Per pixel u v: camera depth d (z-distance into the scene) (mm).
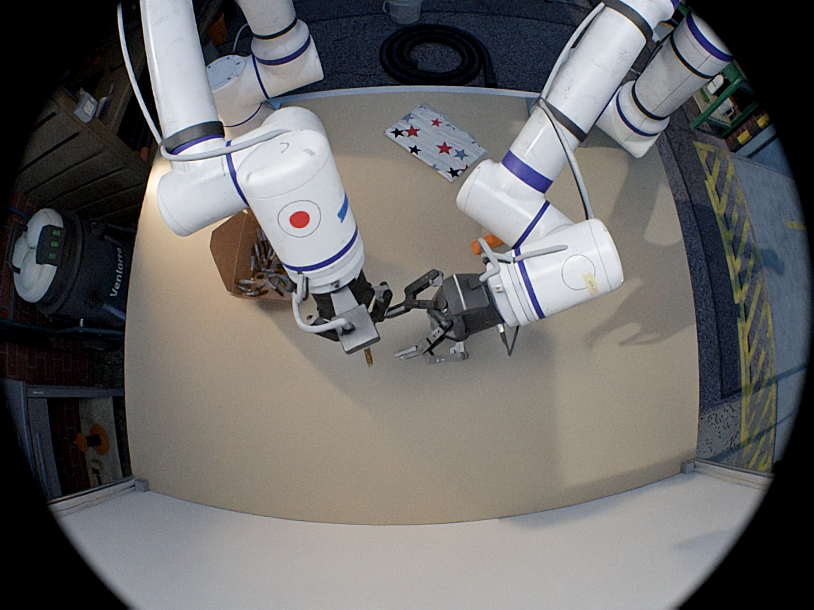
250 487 866
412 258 975
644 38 335
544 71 1974
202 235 995
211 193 404
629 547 529
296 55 750
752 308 1679
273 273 944
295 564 602
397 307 558
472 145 1027
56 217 901
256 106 910
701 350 1642
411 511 857
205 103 384
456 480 872
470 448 887
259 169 308
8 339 901
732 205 1817
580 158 1033
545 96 442
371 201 1005
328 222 361
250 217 928
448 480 872
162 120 369
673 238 986
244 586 478
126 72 1078
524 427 894
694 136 1917
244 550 628
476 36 2031
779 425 1510
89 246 1075
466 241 982
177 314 953
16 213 979
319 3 2134
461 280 405
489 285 473
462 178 1016
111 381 1636
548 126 453
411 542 740
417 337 938
